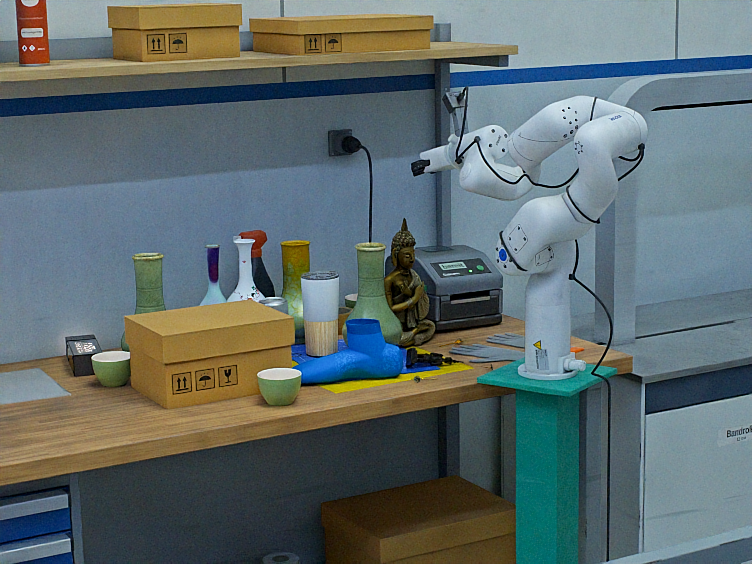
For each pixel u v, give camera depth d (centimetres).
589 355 357.4
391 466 419.1
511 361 353.4
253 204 386.0
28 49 329.7
